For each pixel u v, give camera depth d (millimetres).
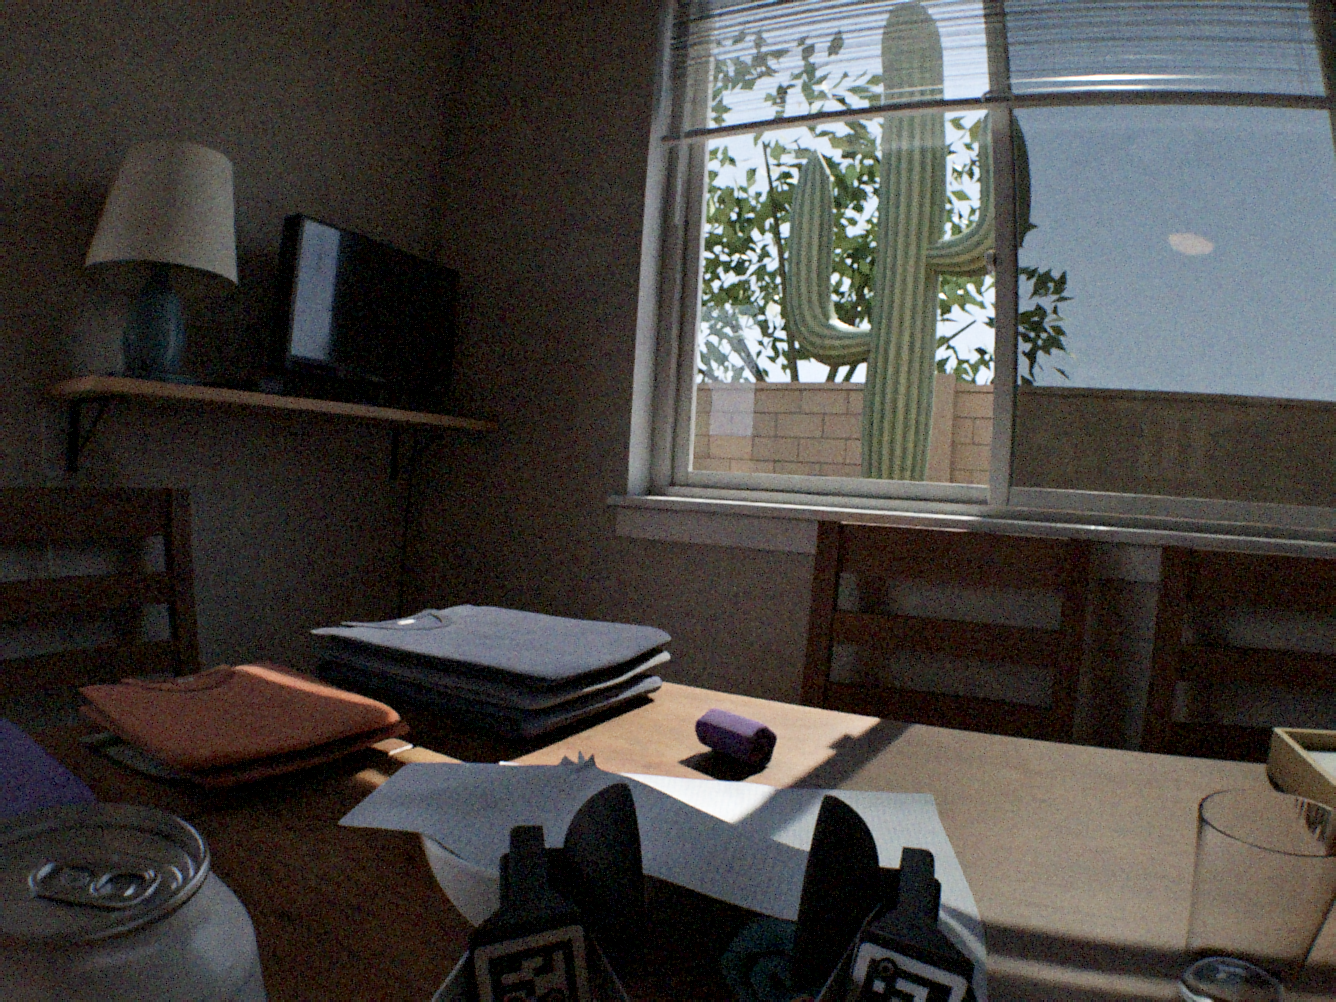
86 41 845
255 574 1276
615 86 1391
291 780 519
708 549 1315
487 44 1551
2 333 826
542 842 131
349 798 504
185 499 1068
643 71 1361
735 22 1311
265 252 1229
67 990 81
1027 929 372
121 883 106
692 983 330
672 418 1449
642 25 1362
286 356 1134
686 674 1338
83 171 896
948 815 537
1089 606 1032
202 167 889
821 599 1122
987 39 1105
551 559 1468
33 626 900
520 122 1501
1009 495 1160
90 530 937
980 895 415
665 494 1441
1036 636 995
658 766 628
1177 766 620
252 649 1273
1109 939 353
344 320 1243
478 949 99
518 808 390
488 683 673
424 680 702
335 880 390
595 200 1413
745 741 620
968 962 97
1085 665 1035
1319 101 846
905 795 561
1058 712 964
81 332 940
